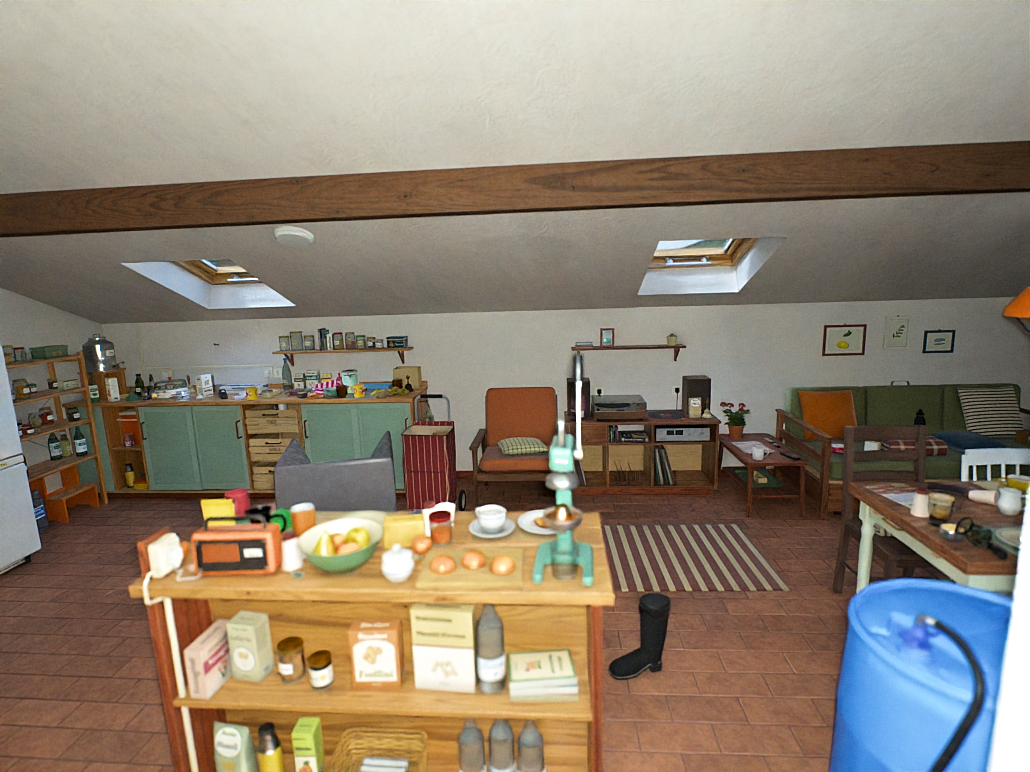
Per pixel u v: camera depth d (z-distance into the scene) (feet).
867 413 14.834
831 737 6.899
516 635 5.941
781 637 8.867
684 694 7.722
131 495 15.984
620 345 15.673
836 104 7.225
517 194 8.670
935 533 6.950
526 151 8.248
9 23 5.892
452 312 15.845
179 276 14.241
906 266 12.582
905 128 7.707
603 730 7.148
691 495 14.846
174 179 8.945
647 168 8.449
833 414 14.362
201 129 7.697
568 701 5.374
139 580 5.358
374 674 5.601
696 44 6.243
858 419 14.845
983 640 4.098
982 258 12.133
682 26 5.997
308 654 6.191
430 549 5.812
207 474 15.596
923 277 13.248
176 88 6.898
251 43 6.205
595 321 15.625
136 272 12.804
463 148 8.170
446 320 15.958
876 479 9.638
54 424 14.627
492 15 5.854
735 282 14.283
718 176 8.389
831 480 12.941
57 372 15.279
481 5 5.730
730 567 11.044
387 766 6.107
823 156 8.222
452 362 16.164
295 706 5.441
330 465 10.969
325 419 14.936
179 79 6.745
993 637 4.127
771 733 6.998
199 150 8.179
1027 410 14.390
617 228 10.720
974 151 8.045
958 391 14.478
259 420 15.086
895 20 5.905
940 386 14.796
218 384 16.466
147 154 8.266
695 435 14.522
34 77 6.681
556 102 7.194
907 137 7.907
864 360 15.230
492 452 14.424
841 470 12.823
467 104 7.226
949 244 11.429
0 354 11.448
